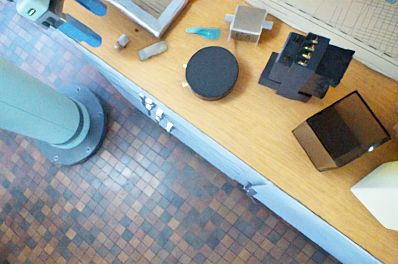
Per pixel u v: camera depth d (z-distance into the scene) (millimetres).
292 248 1345
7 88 970
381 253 408
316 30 446
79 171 1617
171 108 493
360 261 757
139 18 500
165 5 501
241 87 470
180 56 497
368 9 432
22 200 1686
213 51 457
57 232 1620
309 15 451
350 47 433
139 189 1532
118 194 1556
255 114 462
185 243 1458
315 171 436
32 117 1145
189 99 488
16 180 1705
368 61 426
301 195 438
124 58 520
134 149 1555
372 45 427
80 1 458
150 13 506
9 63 1014
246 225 1399
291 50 354
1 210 1713
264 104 460
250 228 1394
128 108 1580
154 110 990
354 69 434
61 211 1624
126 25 524
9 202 1705
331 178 430
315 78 353
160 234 1489
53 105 1245
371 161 420
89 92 1588
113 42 527
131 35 520
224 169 1180
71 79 1673
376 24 428
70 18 418
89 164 1607
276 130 453
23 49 1764
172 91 495
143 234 1509
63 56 1696
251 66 469
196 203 1460
